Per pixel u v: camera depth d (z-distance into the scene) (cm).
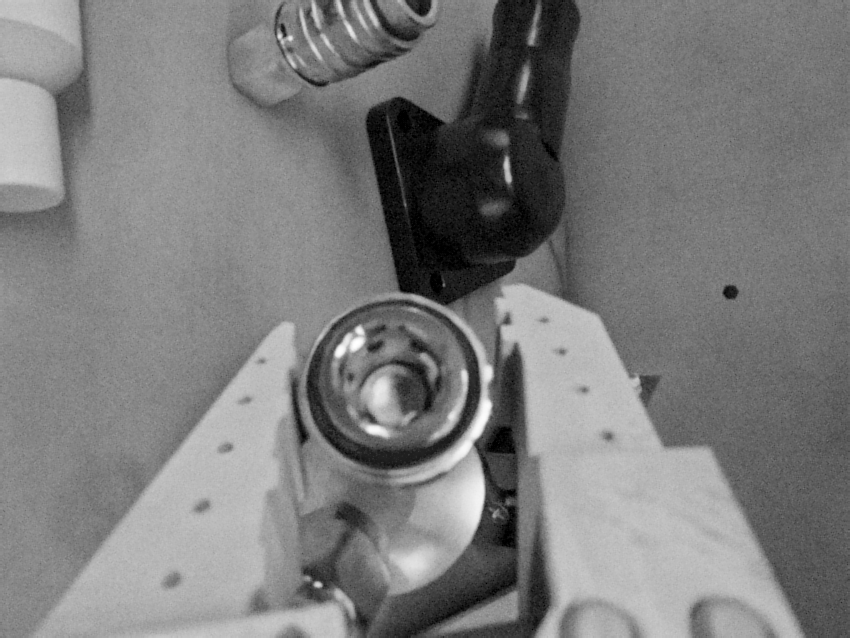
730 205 32.3
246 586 6.1
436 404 8.0
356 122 24.1
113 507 15.9
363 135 24.3
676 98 34.4
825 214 29.5
